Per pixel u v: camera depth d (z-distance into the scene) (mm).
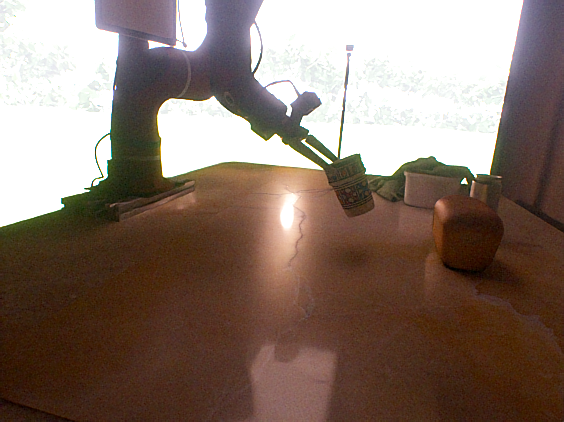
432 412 370
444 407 377
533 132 1688
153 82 940
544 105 1607
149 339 457
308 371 419
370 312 555
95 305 524
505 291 653
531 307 600
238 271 666
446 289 647
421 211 1191
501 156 2069
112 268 650
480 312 574
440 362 449
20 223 855
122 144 997
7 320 479
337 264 725
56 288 569
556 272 754
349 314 545
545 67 1639
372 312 555
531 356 470
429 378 419
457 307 586
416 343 484
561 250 903
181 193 1187
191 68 997
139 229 859
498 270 746
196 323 498
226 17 700
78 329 467
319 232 914
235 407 361
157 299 552
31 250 702
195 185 1373
